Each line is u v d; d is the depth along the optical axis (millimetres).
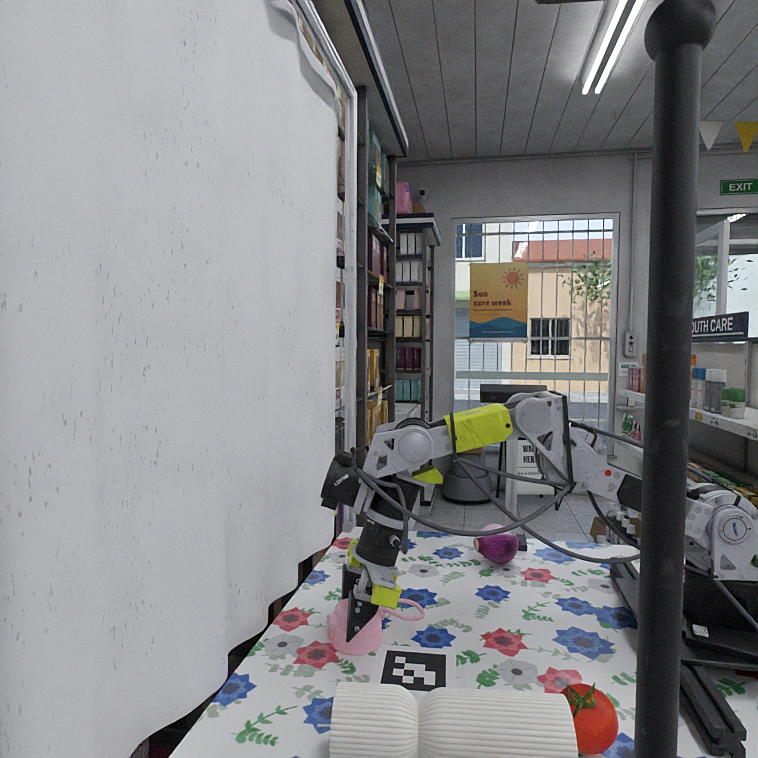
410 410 3395
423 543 1023
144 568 505
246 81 665
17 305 338
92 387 401
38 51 351
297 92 824
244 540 676
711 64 3041
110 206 434
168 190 518
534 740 438
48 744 359
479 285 4665
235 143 647
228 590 650
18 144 338
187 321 543
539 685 595
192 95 545
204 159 560
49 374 360
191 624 550
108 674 452
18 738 339
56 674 366
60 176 367
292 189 804
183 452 539
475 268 4663
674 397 231
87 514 394
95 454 407
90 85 397
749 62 3018
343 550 986
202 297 560
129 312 472
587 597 805
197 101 551
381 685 487
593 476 644
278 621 730
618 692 583
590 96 3436
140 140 485
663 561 236
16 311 337
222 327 598
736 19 2624
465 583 851
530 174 4506
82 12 386
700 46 225
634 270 4400
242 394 667
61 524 370
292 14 801
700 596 647
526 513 4042
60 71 367
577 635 699
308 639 686
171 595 530
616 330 4466
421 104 3562
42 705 354
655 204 234
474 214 4604
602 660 643
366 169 1768
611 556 964
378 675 611
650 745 242
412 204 4181
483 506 4214
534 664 634
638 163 4353
